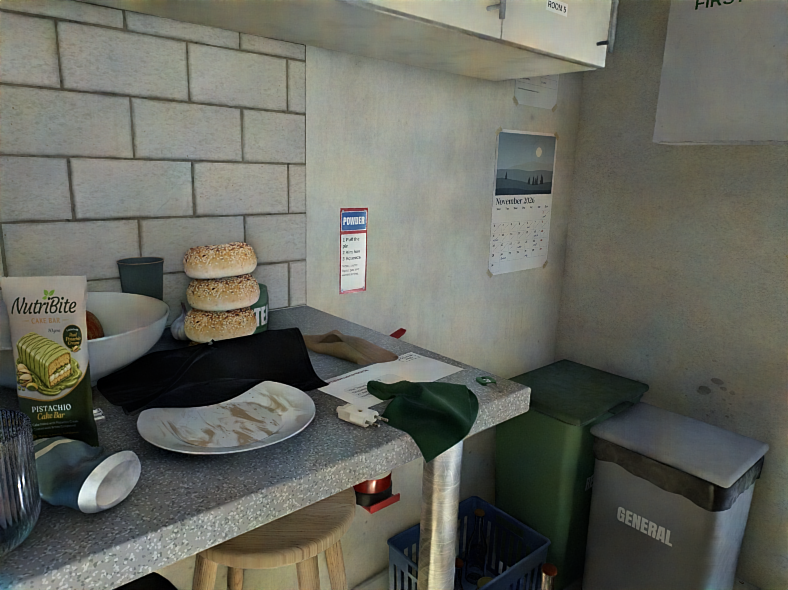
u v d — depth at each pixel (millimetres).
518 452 1654
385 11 883
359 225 1314
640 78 1662
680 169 1609
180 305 1067
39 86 858
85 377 586
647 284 1721
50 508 501
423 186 1428
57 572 427
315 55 1158
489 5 1009
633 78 1677
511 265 1733
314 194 1219
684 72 1429
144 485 541
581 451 1535
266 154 1124
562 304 1954
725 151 1517
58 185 898
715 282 1576
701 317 1615
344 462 601
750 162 1476
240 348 781
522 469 1653
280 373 804
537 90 1656
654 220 1682
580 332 1915
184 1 856
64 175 901
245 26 1001
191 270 805
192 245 1060
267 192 1141
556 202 1832
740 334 1544
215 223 1082
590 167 1814
